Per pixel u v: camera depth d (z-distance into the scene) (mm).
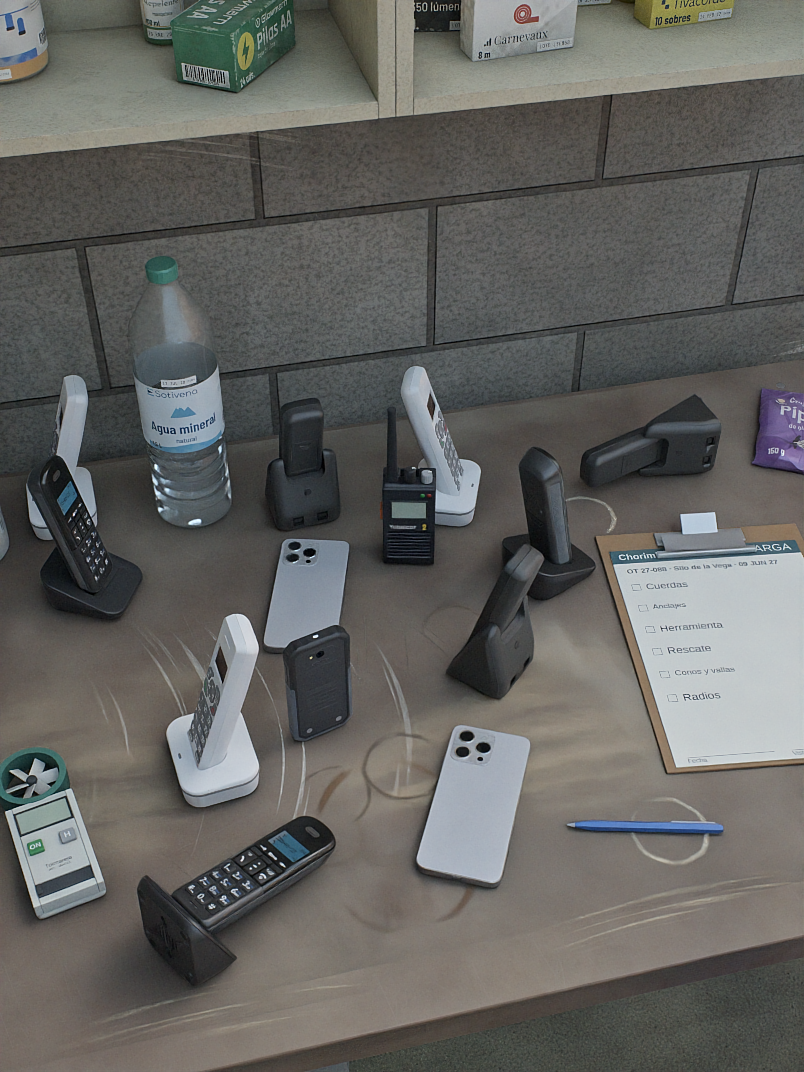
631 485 1528
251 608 1378
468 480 1489
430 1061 1777
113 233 1430
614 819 1181
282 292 1528
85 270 1451
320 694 1211
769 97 1509
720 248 1634
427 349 1631
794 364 1710
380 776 1216
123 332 1514
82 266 1447
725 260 1648
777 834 1169
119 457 1630
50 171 1367
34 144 1098
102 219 1416
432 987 1060
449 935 1094
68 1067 1011
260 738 1249
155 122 1113
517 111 1446
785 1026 1814
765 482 1532
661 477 1539
